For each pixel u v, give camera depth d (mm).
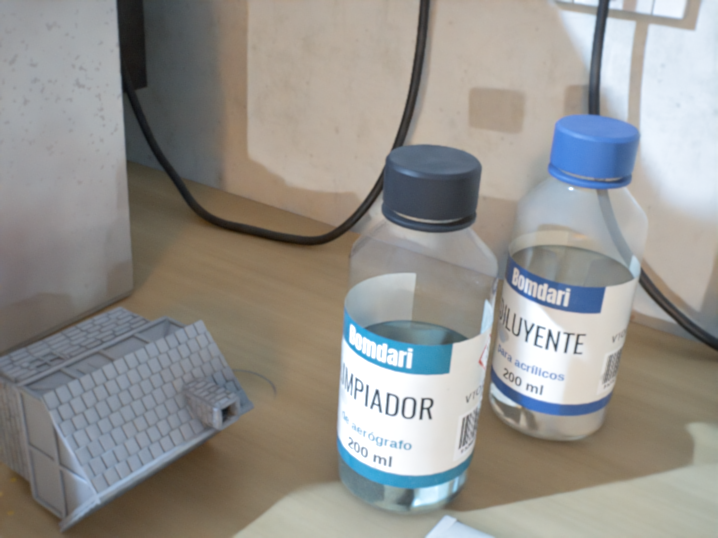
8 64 368
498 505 342
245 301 478
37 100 385
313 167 595
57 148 402
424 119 535
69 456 298
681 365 445
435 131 533
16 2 362
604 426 393
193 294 482
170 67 636
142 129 589
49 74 387
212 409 316
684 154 456
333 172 587
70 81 398
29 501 328
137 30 590
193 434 319
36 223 405
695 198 461
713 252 466
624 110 466
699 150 452
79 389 300
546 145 497
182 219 573
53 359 326
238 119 618
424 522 331
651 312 497
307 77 572
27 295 412
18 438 321
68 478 304
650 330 476
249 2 577
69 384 298
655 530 335
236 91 610
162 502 332
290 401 396
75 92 402
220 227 562
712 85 437
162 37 630
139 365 318
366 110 556
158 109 658
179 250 530
